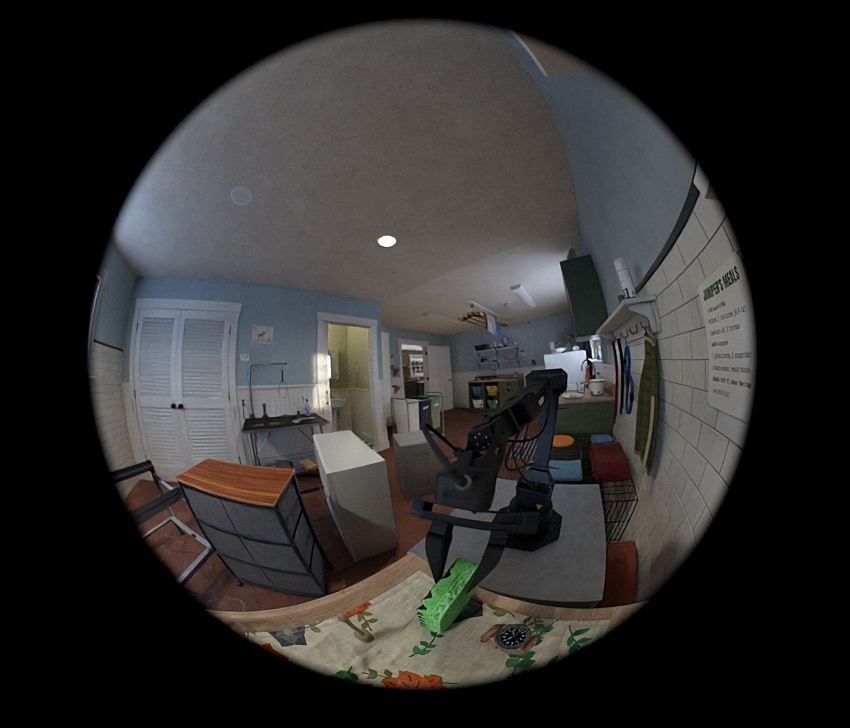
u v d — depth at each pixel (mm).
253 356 1699
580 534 226
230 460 1253
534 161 636
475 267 2095
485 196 1022
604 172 286
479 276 2328
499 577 196
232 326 1497
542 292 2788
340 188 869
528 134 456
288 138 382
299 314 2183
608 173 265
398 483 1840
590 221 781
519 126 421
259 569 273
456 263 2006
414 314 3907
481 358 5510
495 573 211
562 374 368
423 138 584
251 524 354
